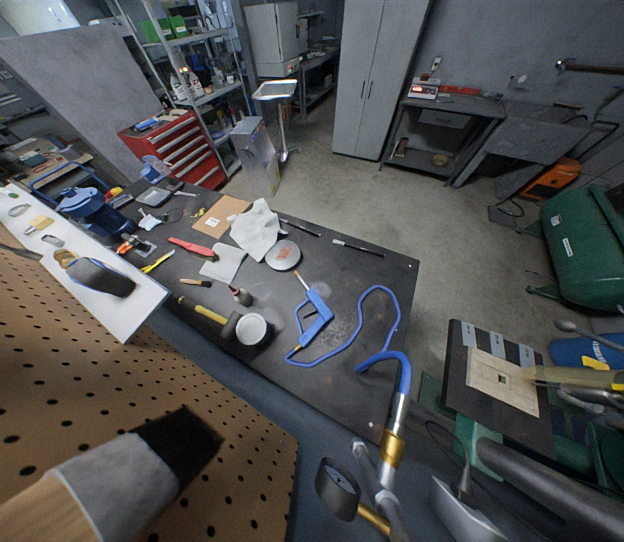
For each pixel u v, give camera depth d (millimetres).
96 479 70
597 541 207
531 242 1742
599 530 213
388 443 199
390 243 1842
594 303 1098
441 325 1385
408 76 1942
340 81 1986
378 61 1707
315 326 585
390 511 154
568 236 1281
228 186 2542
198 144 1906
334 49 3529
